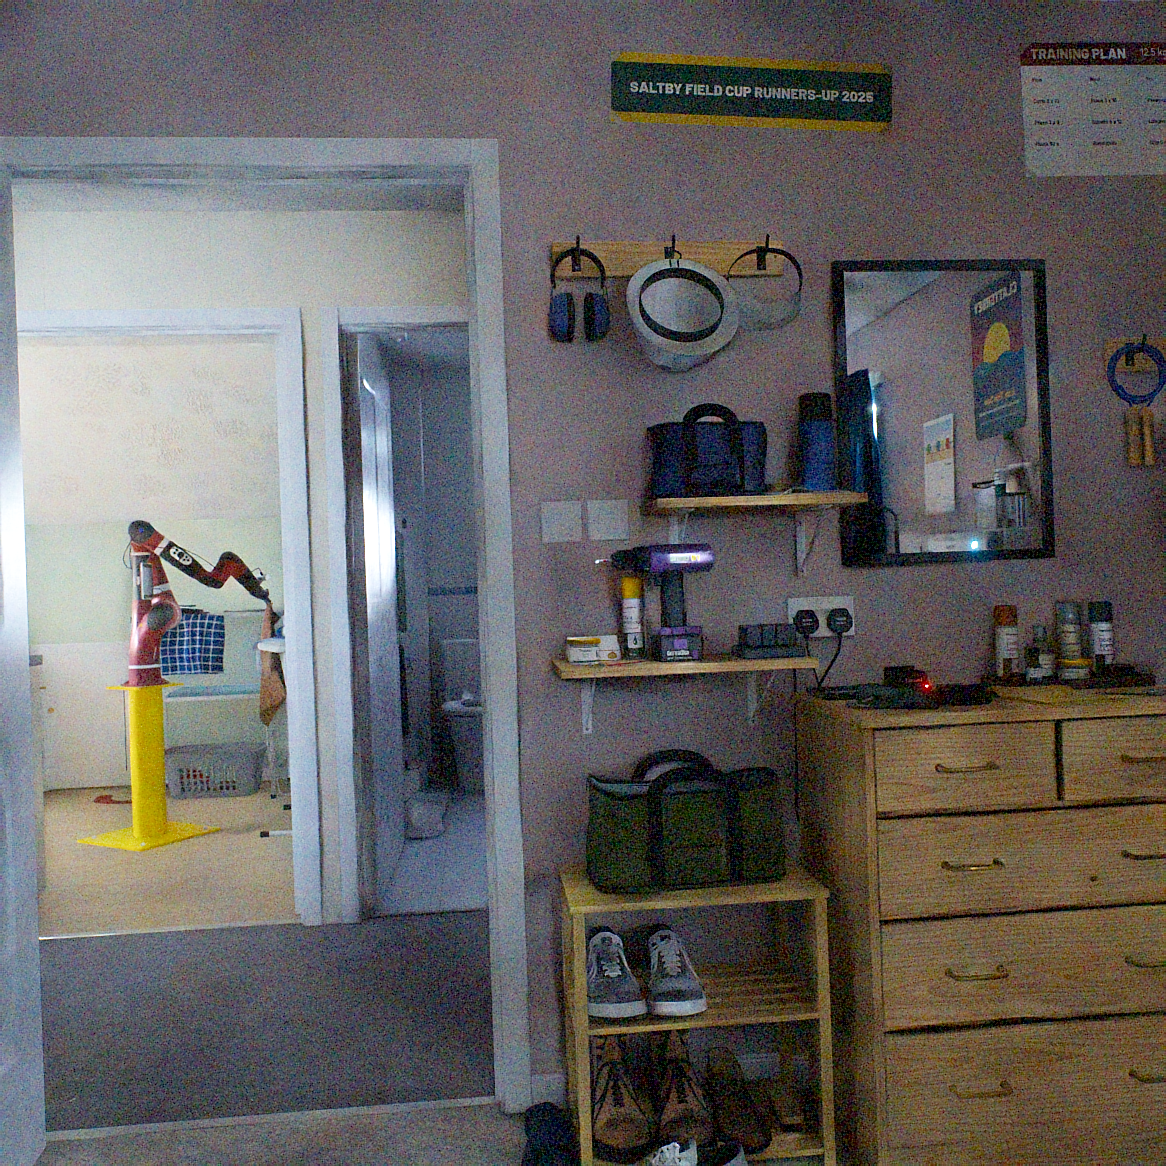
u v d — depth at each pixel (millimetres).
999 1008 1972
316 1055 2633
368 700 3782
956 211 2424
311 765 3642
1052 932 1982
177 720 6426
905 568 2410
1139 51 2464
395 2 2305
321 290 3664
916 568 2412
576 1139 2136
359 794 3696
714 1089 2213
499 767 2307
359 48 2298
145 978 3201
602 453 2345
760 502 2144
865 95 2402
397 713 4618
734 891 2073
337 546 3652
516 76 2330
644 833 2076
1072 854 1986
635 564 2161
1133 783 1998
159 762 5041
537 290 2333
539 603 2331
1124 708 1980
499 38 2326
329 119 2291
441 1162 2126
